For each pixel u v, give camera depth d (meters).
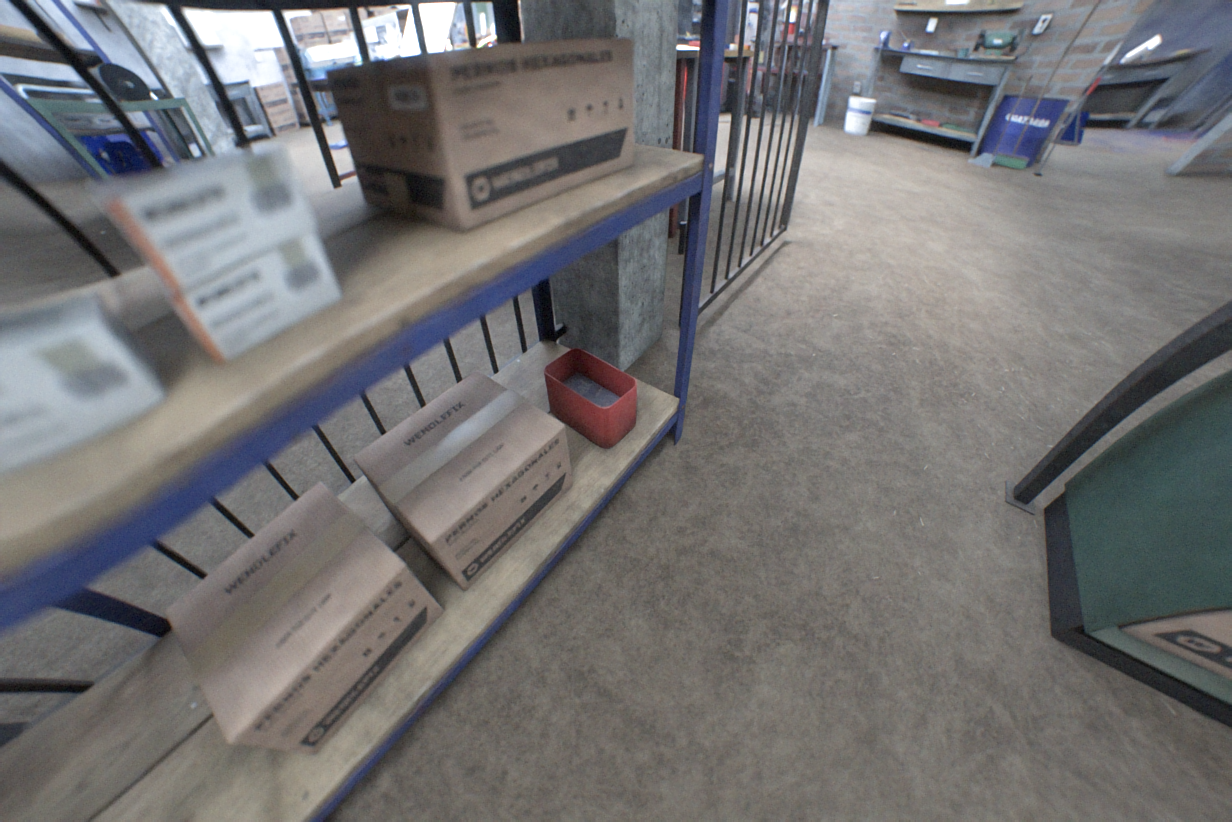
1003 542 0.821
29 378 0.192
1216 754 0.555
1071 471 0.944
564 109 0.438
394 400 1.218
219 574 0.504
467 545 0.624
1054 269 1.856
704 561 0.848
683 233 1.133
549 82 0.407
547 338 1.196
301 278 0.297
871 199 2.502
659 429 0.940
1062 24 3.299
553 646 0.735
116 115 0.385
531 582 0.707
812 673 0.678
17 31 1.988
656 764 0.593
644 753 0.606
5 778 0.473
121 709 0.512
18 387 0.190
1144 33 5.830
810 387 1.217
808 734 0.607
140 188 0.200
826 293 1.610
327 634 0.458
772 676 0.681
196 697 0.525
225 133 3.007
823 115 4.504
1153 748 0.554
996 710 0.593
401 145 0.393
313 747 0.476
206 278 0.244
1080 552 0.688
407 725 0.552
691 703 0.659
